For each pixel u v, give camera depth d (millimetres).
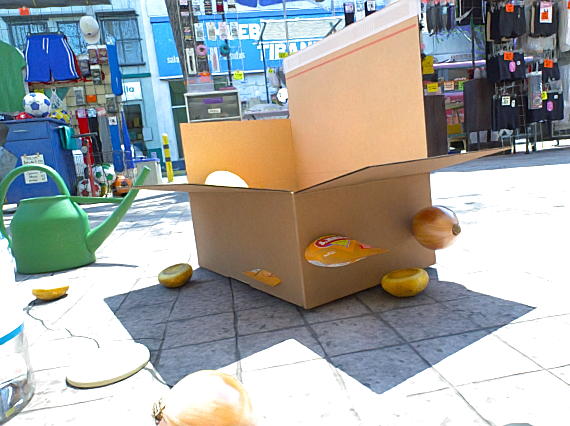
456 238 711
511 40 4284
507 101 4154
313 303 658
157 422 330
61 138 3737
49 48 4148
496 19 4006
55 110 4167
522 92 4515
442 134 4769
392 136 863
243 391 342
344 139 986
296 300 667
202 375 341
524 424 359
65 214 1148
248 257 787
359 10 3790
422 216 718
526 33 4205
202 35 3540
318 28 6148
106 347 587
